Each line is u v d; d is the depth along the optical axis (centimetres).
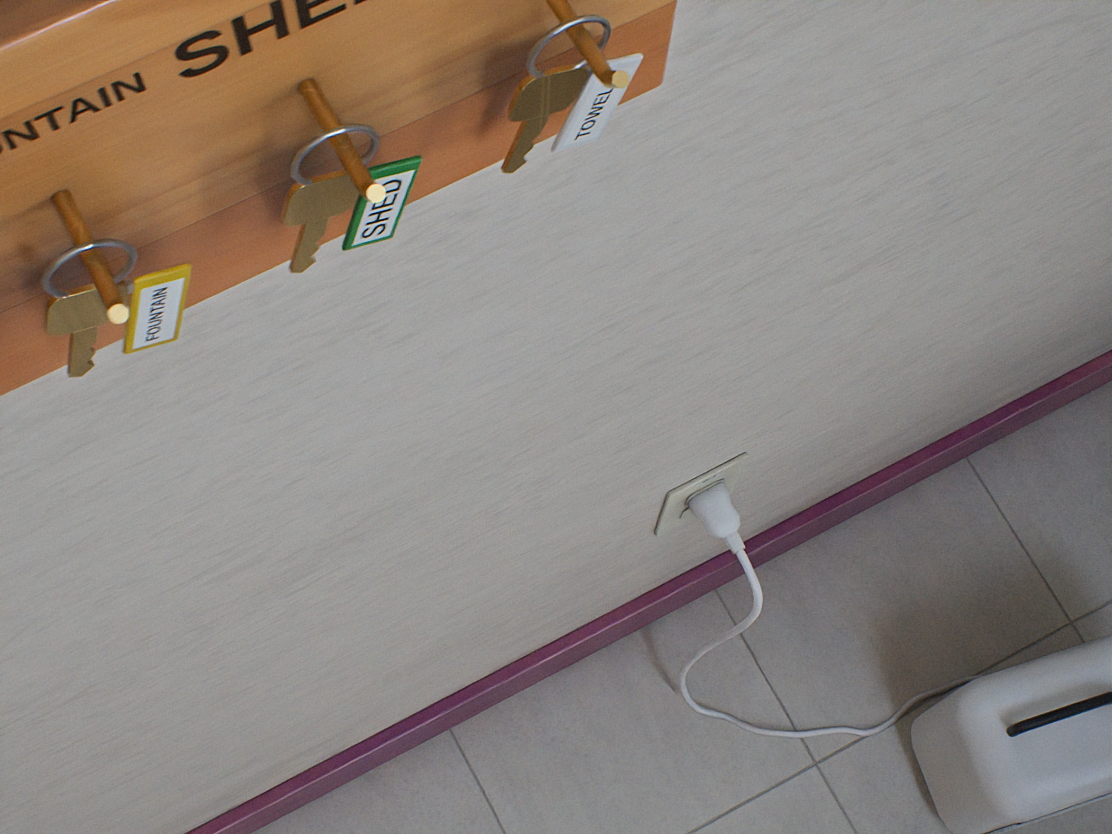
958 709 144.5
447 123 52.3
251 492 78.6
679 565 153.6
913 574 168.7
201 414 67.4
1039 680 143.4
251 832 159.5
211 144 46.6
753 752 163.2
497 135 54.8
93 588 79.6
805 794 162.1
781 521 159.8
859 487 160.8
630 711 164.1
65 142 43.1
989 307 121.6
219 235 51.5
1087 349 158.8
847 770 162.8
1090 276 129.5
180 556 81.7
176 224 49.6
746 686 165.0
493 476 96.5
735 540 125.4
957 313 118.2
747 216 78.5
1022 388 160.3
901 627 167.1
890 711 164.6
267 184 50.2
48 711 94.3
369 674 128.6
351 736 148.4
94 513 71.2
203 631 95.4
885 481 161.1
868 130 76.3
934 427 155.3
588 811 161.2
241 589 91.8
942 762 151.9
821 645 166.4
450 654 137.4
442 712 153.8
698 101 64.2
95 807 122.5
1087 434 173.4
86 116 42.5
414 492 91.6
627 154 65.3
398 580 107.1
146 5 39.7
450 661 140.1
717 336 93.7
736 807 161.6
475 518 102.9
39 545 71.3
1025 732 141.8
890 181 84.4
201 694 108.2
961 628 167.1
